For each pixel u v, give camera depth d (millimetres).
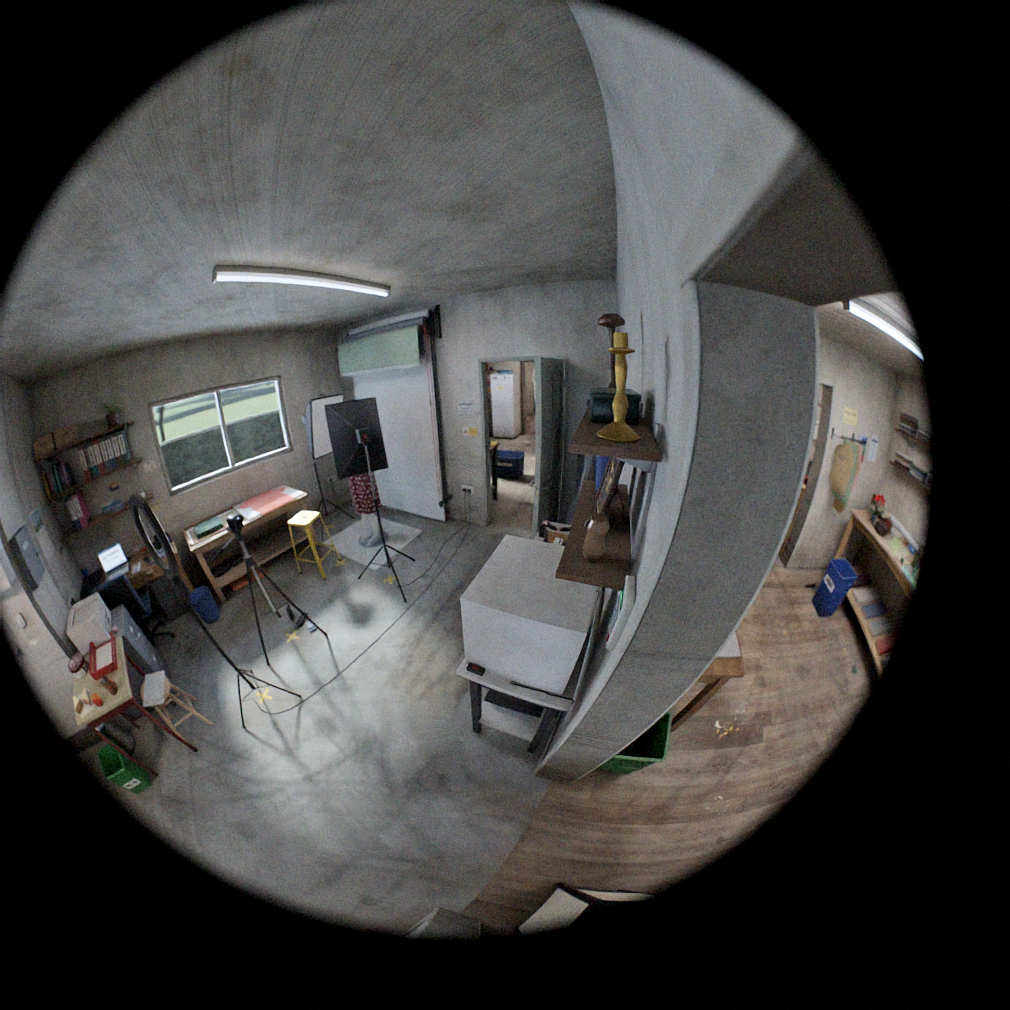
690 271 211
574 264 1731
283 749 926
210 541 2023
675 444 387
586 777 760
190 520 2300
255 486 3064
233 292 1434
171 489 2134
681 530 320
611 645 513
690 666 342
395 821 605
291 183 604
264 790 593
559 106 329
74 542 951
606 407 663
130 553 1541
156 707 602
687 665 346
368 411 2401
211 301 1421
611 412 660
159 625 1556
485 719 1108
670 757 664
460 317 2835
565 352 2420
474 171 723
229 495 2751
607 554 651
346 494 4441
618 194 684
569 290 2198
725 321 216
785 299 147
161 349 1799
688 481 302
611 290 2004
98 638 562
